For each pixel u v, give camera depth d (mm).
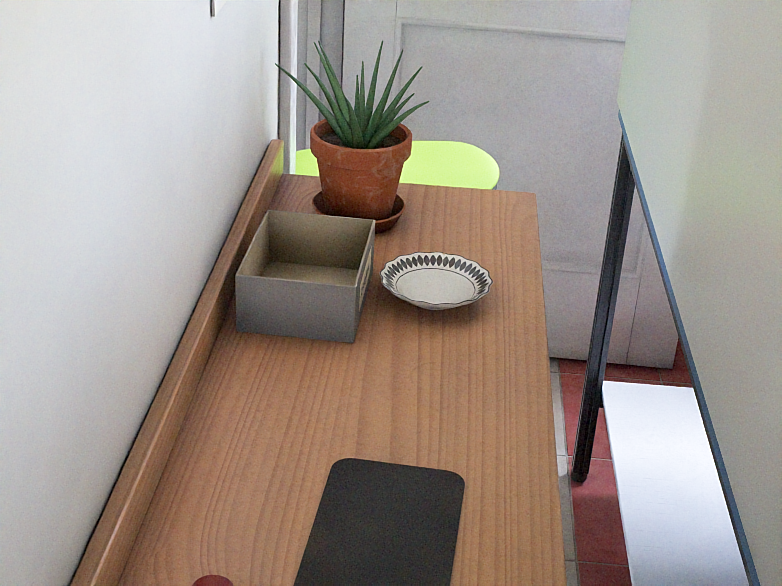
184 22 1104
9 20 678
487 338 1316
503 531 1030
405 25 2518
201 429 1138
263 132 1612
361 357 1267
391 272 1396
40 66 734
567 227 2691
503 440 1148
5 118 684
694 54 1455
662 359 2820
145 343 1054
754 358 1083
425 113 2599
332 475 1082
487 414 1185
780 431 987
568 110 2561
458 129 2608
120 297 959
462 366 1262
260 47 1533
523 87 2548
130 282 986
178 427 1125
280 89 1717
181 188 1146
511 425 1171
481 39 2513
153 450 1031
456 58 2534
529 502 1067
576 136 2587
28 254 739
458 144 2175
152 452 1028
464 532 1026
